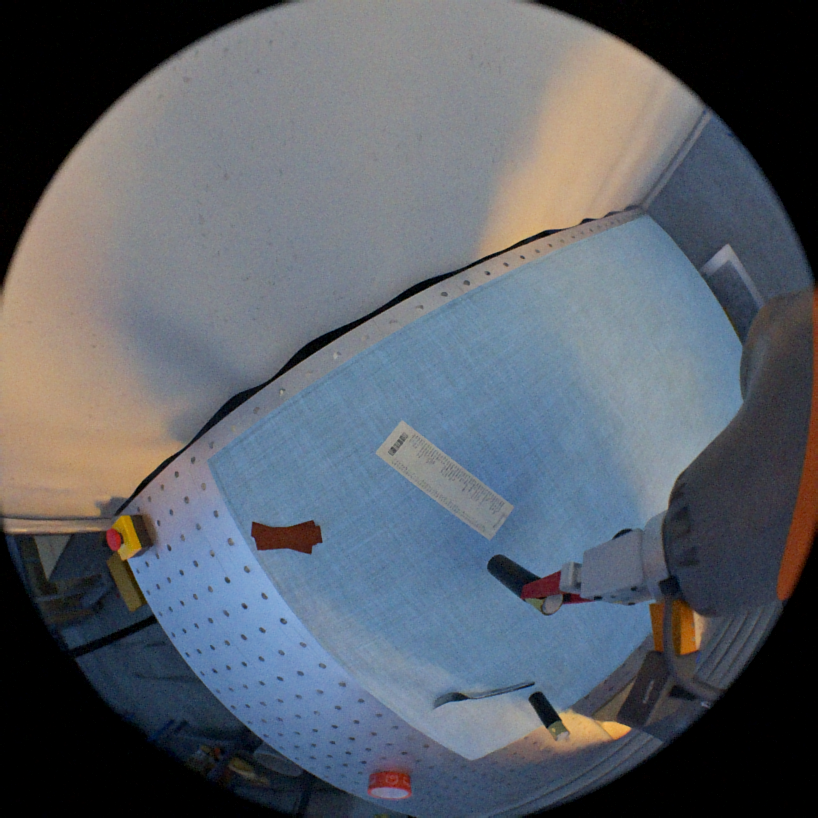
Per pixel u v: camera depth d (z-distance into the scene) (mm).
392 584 324
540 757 193
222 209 145
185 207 118
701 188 600
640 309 450
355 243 270
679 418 391
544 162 268
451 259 410
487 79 118
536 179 301
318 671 280
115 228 79
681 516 81
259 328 296
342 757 209
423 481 359
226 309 232
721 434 76
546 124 189
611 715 210
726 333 471
